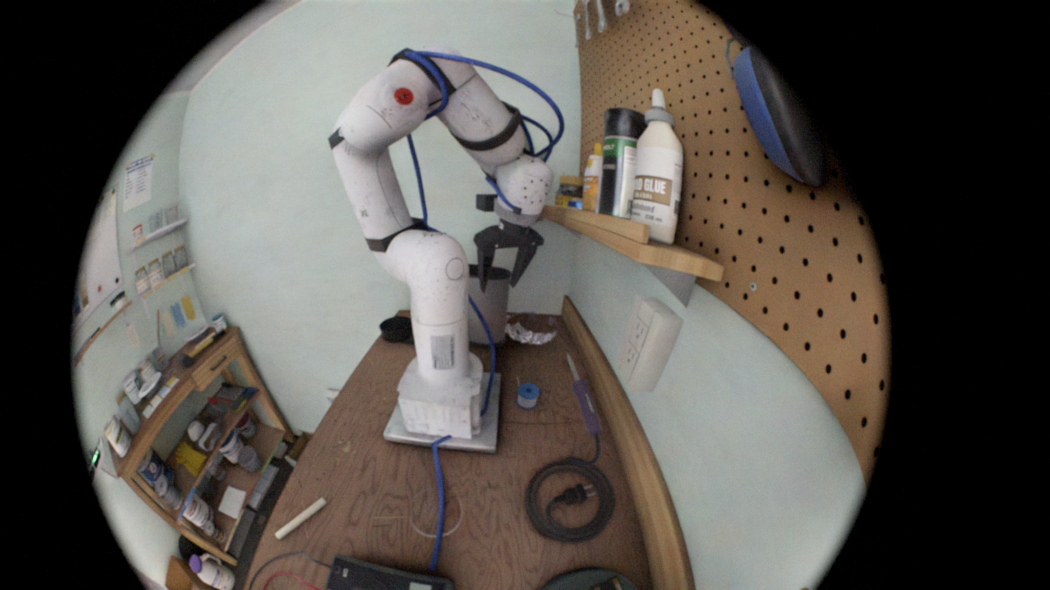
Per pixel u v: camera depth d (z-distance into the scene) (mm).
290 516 244
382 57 341
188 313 742
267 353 973
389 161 279
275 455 1164
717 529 129
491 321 575
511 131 230
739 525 103
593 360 505
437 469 328
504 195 345
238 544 627
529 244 439
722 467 152
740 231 120
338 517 263
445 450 375
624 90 216
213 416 822
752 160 75
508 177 320
